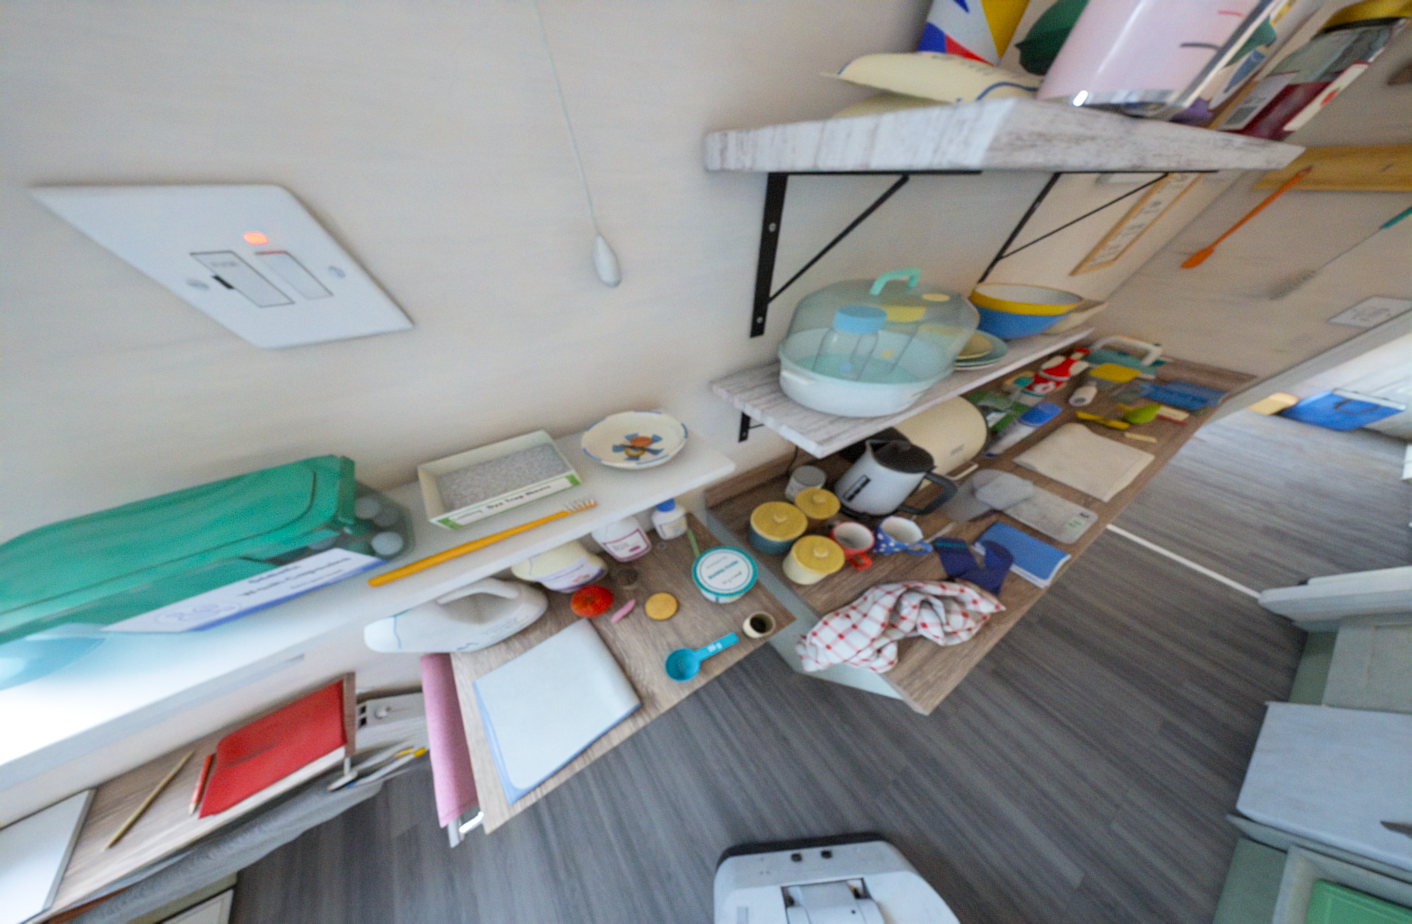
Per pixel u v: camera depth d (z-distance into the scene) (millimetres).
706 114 219
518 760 432
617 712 464
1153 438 957
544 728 457
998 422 984
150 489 222
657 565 653
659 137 215
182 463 220
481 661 525
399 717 637
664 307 314
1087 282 958
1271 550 1595
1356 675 1037
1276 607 1358
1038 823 928
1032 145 141
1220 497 1856
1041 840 904
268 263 167
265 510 194
